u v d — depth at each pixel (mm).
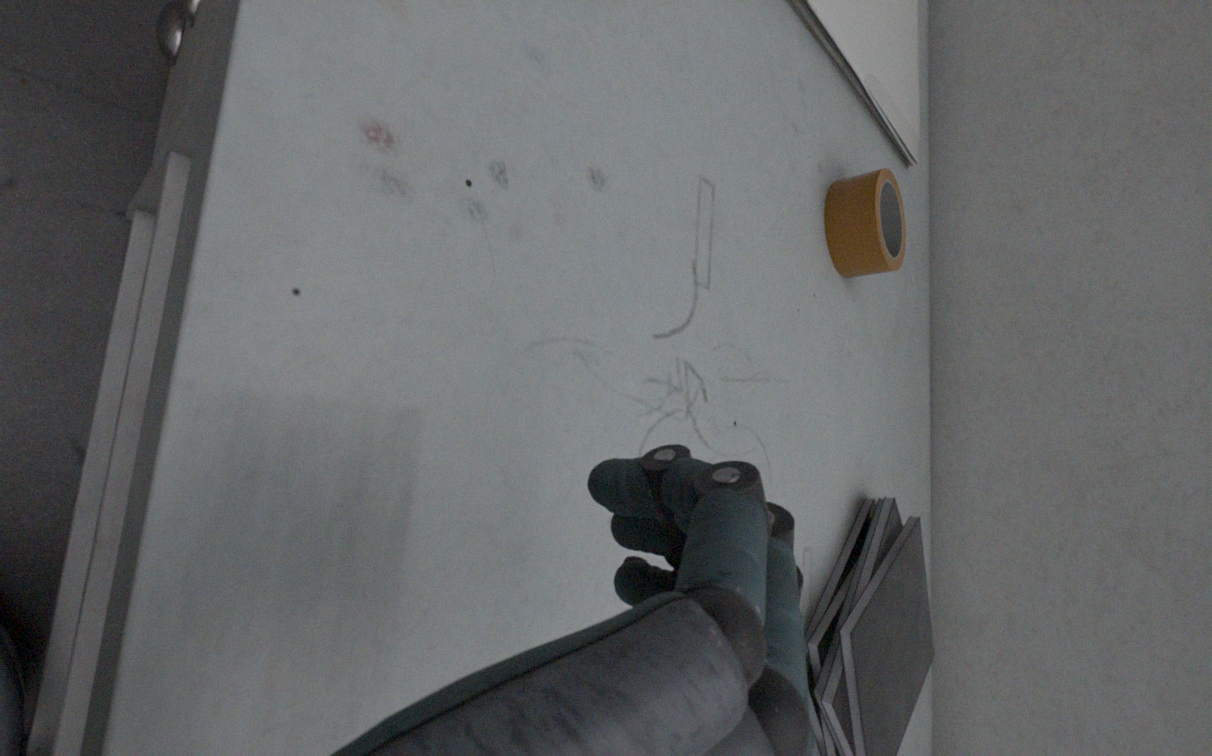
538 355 271
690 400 367
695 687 71
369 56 214
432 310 230
